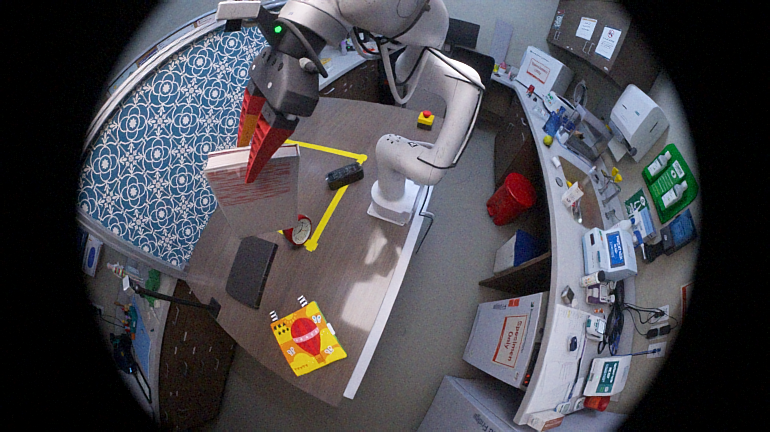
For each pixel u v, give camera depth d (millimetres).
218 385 624
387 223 615
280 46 105
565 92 1217
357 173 662
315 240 581
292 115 135
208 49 270
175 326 413
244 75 501
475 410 469
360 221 616
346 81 1397
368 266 548
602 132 621
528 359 470
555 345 372
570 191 600
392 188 502
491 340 810
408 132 835
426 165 368
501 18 1052
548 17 708
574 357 325
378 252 569
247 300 446
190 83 287
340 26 109
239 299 444
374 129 841
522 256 1044
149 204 279
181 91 268
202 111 400
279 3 364
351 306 490
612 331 307
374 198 569
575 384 258
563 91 1146
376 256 563
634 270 285
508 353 609
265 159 173
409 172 397
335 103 974
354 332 455
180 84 248
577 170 815
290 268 533
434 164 355
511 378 484
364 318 475
